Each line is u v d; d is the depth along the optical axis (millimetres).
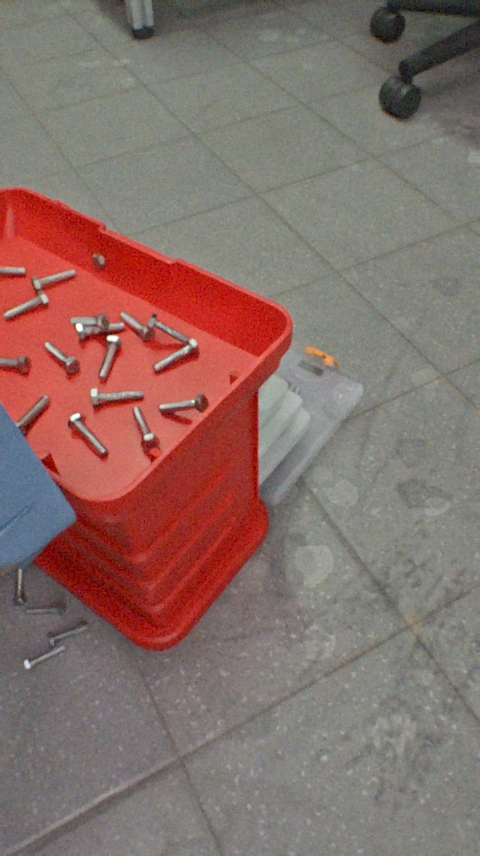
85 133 1023
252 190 909
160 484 359
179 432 390
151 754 456
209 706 476
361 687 482
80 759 455
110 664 496
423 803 433
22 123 1050
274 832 425
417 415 646
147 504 375
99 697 481
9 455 237
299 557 550
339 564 546
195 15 1331
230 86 1118
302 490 593
